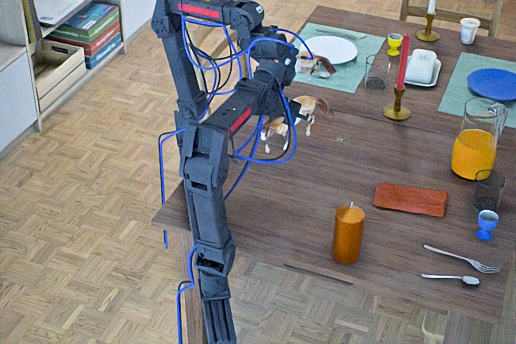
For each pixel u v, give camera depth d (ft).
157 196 11.432
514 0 16.683
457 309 6.450
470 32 9.773
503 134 8.358
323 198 7.479
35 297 9.854
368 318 9.676
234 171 7.782
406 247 6.970
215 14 7.012
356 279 6.675
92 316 9.626
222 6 6.946
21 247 10.552
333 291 10.020
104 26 13.701
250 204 7.393
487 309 6.412
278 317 9.664
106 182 11.664
